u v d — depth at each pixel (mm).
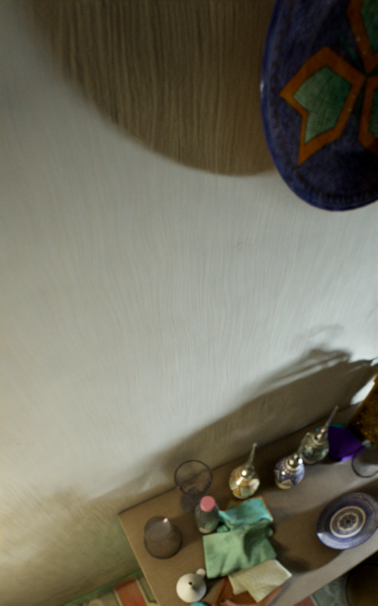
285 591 776
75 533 842
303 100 203
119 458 650
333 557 810
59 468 577
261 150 256
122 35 134
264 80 166
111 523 901
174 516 857
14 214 219
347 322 607
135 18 127
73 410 475
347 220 379
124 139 205
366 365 821
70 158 201
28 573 914
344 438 941
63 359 389
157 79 170
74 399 458
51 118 167
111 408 515
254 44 162
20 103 149
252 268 399
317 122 227
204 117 210
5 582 886
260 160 266
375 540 827
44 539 782
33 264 269
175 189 266
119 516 856
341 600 1568
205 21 140
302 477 833
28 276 276
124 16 124
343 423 984
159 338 439
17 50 119
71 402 459
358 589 1589
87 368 422
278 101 190
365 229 404
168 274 355
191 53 159
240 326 491
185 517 856
